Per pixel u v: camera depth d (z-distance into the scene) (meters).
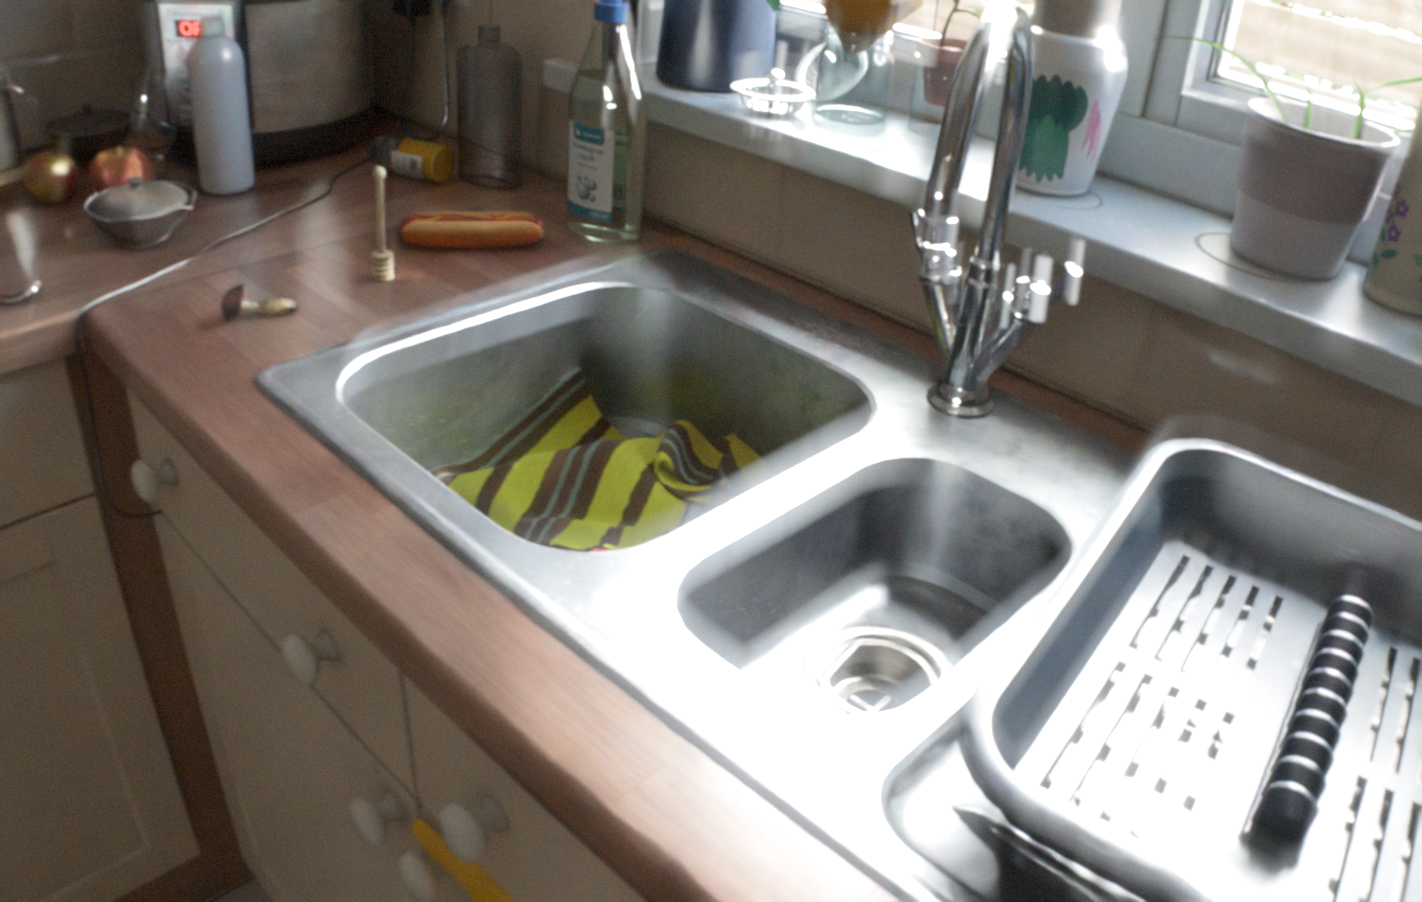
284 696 0.931
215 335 0.916
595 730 0.565
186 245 1.087
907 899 0.483
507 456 1.045
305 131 1.312
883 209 1.017
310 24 1.260
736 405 1.041
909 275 1.021
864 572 0.854
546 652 0.613
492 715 0.571
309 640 0.809
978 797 0.554
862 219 1.038
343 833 0.946
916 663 0.799
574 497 0.958
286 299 0.957
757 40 1.147
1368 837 0.512
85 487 1.028
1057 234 0.870
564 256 1.123
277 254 1.080
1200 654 0.632
